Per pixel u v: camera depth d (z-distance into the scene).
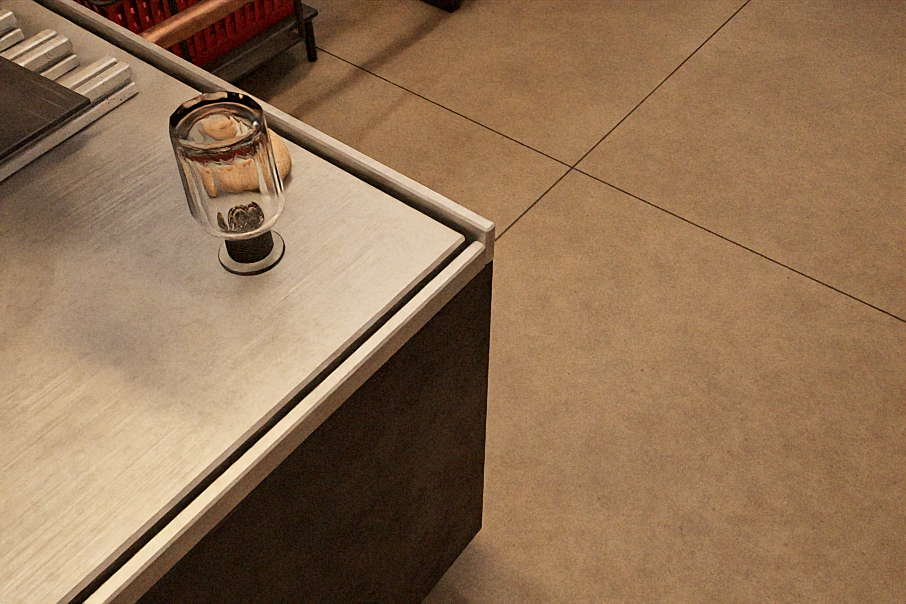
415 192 0.678
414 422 0.710
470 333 0.716
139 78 0.802
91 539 0.494
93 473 0.523
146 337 0.593
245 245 0.616
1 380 0.571
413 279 0.627
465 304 0.678
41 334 0.597
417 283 0.628
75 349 0.587
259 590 0.624
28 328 0.600
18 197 0.692
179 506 0.516
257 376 0.570
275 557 0.619
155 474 0.522
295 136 0.741
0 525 0.501
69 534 0.497
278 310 0.608
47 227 0.668
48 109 0.710
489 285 0.699
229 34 1.679
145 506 0.508
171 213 0.678
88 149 0.732
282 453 0.554
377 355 0.596
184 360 0.580
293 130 0.737
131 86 0.775
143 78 0.802
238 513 0.545
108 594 0.478
